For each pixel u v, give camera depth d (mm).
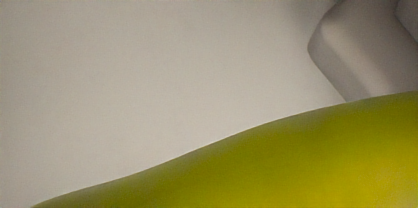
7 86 357
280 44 359
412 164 98
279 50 358
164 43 359
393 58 306
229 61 357
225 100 355
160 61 358
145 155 351
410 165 98
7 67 358
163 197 113
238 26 360
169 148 351
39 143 352
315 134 106
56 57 359
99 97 355
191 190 111
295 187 103
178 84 356
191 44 359
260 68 357
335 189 101
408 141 99
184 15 361
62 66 358
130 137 352
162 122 353
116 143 352
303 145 105
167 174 117
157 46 359
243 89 355
